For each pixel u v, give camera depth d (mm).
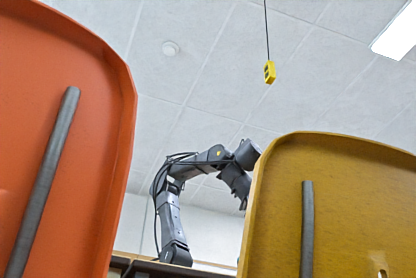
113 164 501
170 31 3197
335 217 618
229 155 1218
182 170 1306
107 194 488
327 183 641
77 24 508
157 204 1299
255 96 3722
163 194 1303
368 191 655
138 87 3686
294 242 592
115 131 516
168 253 1140
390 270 612
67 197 458
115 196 479
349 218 623
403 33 3041
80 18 3133
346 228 615
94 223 472
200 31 3189
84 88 507
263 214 606
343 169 659
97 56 540
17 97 458
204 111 3899
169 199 1294
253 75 3523
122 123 526
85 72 516
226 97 3744
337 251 598
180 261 1132
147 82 3634
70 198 459
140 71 3536
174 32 3203
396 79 3504
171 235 1179
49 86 482
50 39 505
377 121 3928
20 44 483
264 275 575
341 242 604
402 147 4224
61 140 452
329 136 657
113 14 3096
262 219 603
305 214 595
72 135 478
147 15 3092
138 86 3676
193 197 5153
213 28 3164
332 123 3973
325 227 608
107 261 450
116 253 4325
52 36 508
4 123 442
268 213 607
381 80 3519
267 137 4175
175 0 2984
